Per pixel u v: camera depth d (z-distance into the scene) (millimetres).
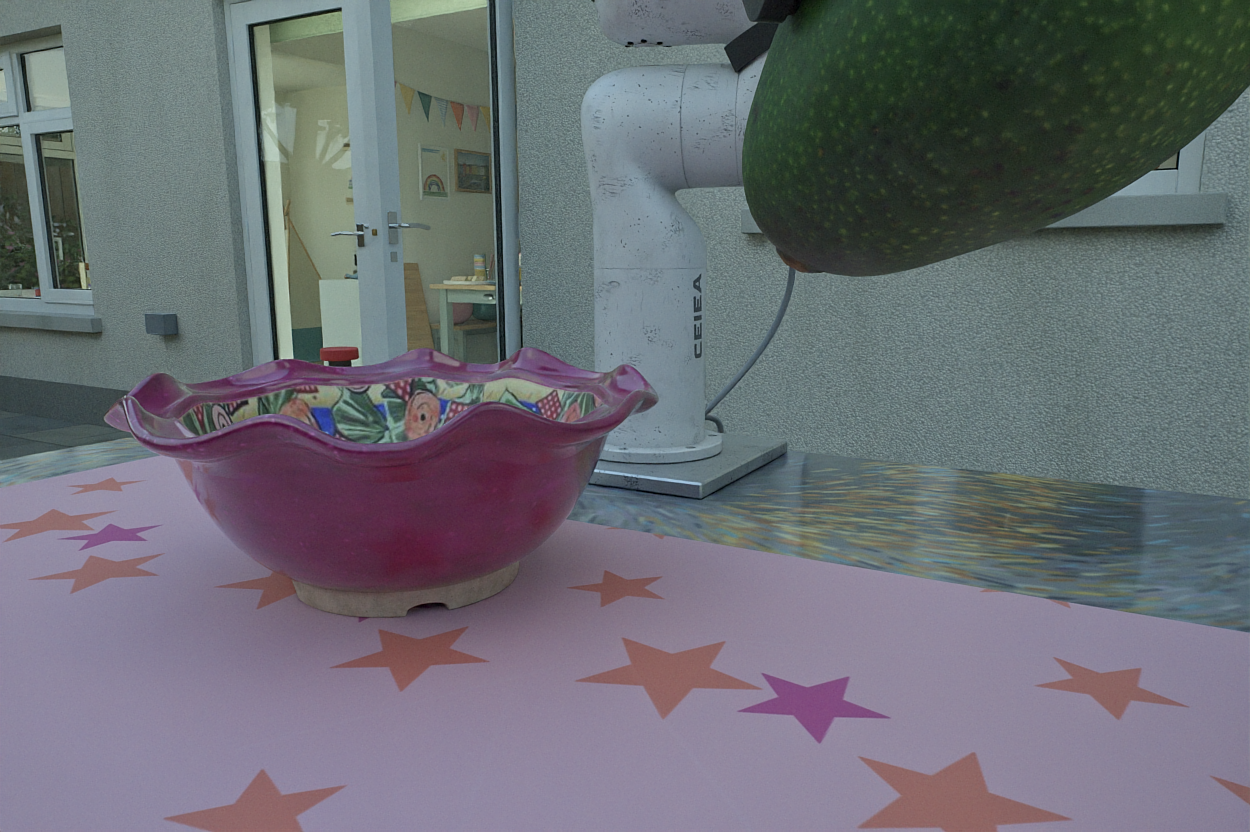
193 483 430
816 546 569
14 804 303
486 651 414
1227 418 2439
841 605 467
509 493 418
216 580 507
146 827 290
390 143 2864
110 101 4666
